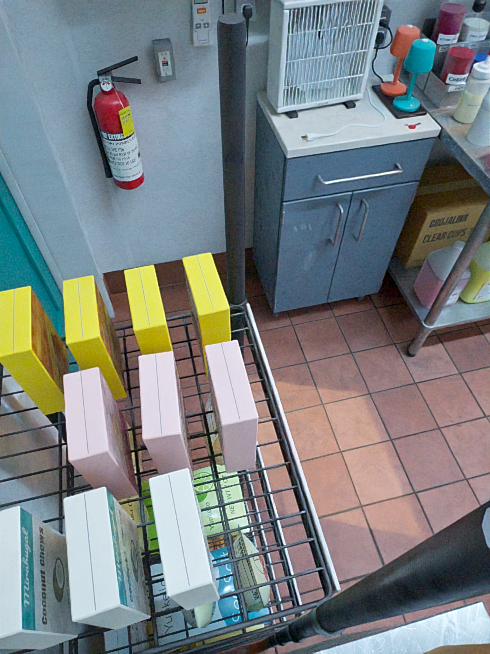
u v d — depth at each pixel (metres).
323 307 2.133
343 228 1.659
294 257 1.721
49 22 1.263
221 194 1.870
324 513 1.591
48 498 0.826
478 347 2.000
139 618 0.410
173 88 1.485
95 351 0.476
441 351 1.988
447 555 0.162
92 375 0.432
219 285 0.498
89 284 0.499
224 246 2.110
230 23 0.365
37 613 0.346
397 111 1.434
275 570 1.485
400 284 1.918
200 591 0.353
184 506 0.361
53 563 0.405
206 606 0.621
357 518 1.581
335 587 0.443
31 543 0.367
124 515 0.423
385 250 1.817
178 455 0.439
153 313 0.475
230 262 0.587
